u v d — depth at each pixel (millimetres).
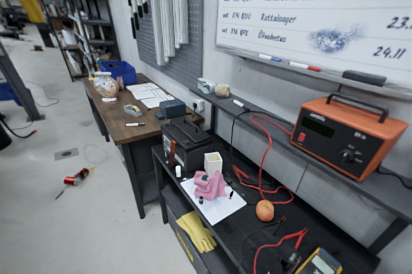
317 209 944
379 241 728
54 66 5826
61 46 4587
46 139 2699
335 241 801
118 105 1677
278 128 850
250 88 1078
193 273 1416
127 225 1699
